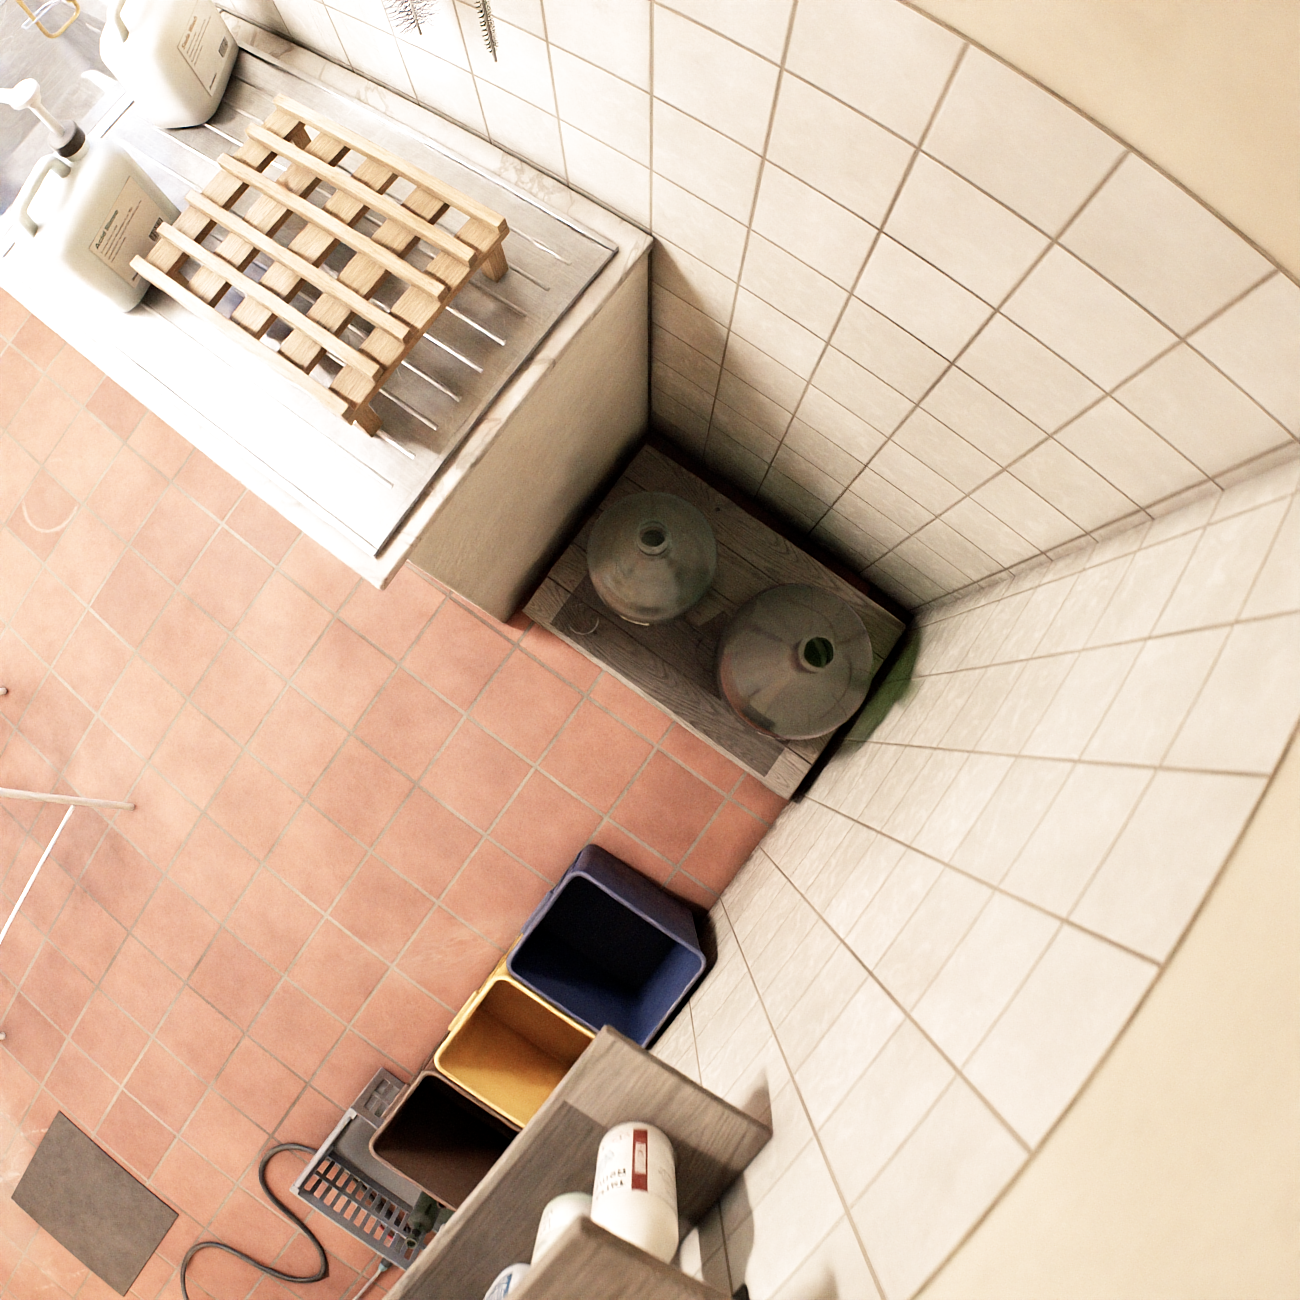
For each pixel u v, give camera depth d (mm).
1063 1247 402
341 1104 1900
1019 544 1319
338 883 1957
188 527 2040
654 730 2001
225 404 1148
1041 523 1208
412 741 1993
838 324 1097
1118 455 929
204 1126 1885
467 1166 1675
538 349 1161
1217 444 784
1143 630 842
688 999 1576
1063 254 713
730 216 1020
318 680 2005
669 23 748
